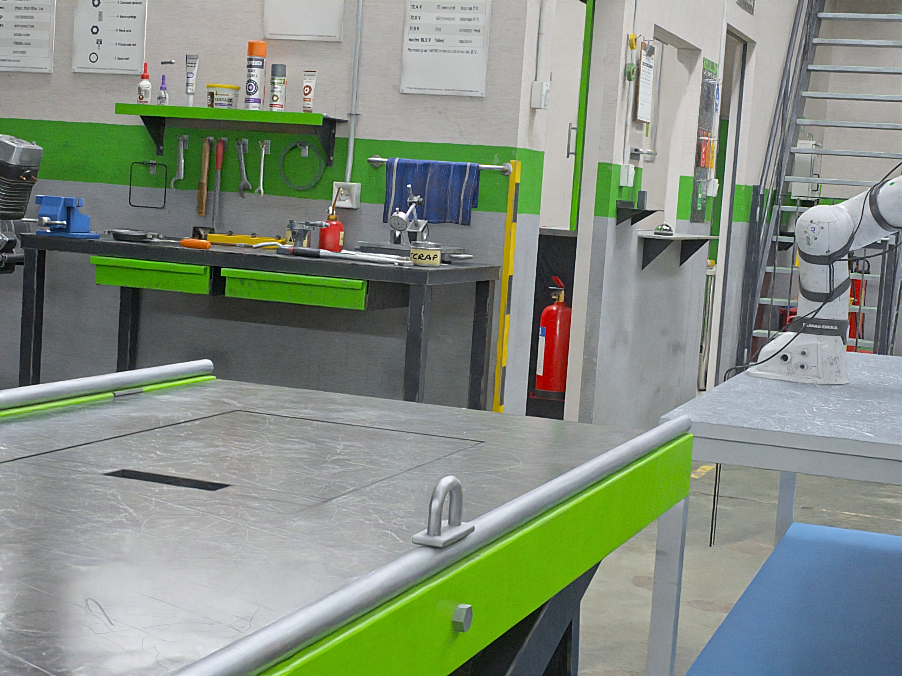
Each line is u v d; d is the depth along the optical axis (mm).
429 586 1018
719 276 8938
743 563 4808
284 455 1490
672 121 7518
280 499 1282
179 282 4719
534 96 5062
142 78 5299
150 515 1187
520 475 1467
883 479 2552
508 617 1184
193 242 4694
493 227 5025
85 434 1527
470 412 1868
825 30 11327
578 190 6163
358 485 1366
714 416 2721
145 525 1152
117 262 4758
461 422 1781
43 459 1385
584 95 6129
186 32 5379
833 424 2724
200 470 1384
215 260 4662
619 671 3607
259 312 5345
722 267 8929
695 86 7468
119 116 5495
